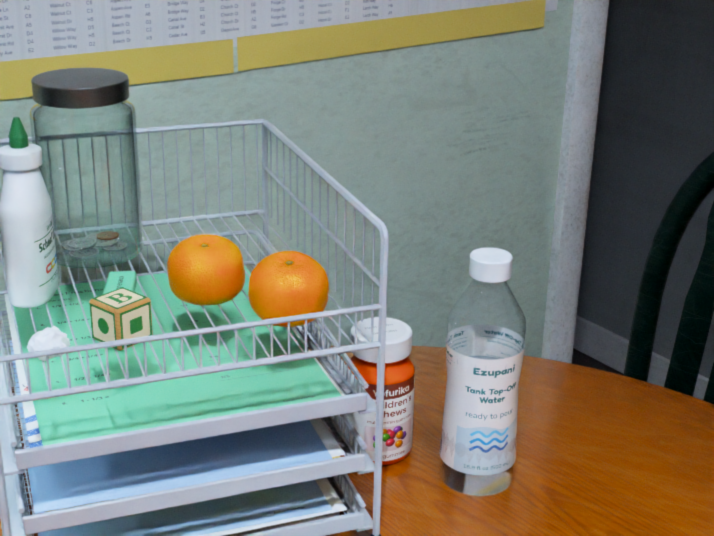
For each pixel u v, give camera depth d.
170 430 0.764
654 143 2.542
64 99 0.864
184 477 0.806
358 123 1.301
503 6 1.372
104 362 0.868
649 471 0.972
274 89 1.218
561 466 0.976
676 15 2.418
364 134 1.312
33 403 0.807
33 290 0.838
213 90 1.173
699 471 0.973
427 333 1.484
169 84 1.141
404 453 0.975
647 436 1.026
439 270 1.459
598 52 1.479
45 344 0.759
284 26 1.199
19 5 1.024
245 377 0.850
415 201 1.394
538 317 1.609
